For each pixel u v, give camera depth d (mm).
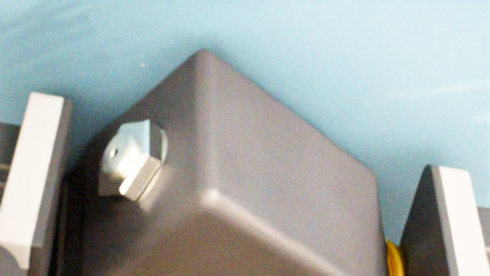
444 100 199
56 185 176
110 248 177
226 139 174
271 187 178
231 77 184
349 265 185
